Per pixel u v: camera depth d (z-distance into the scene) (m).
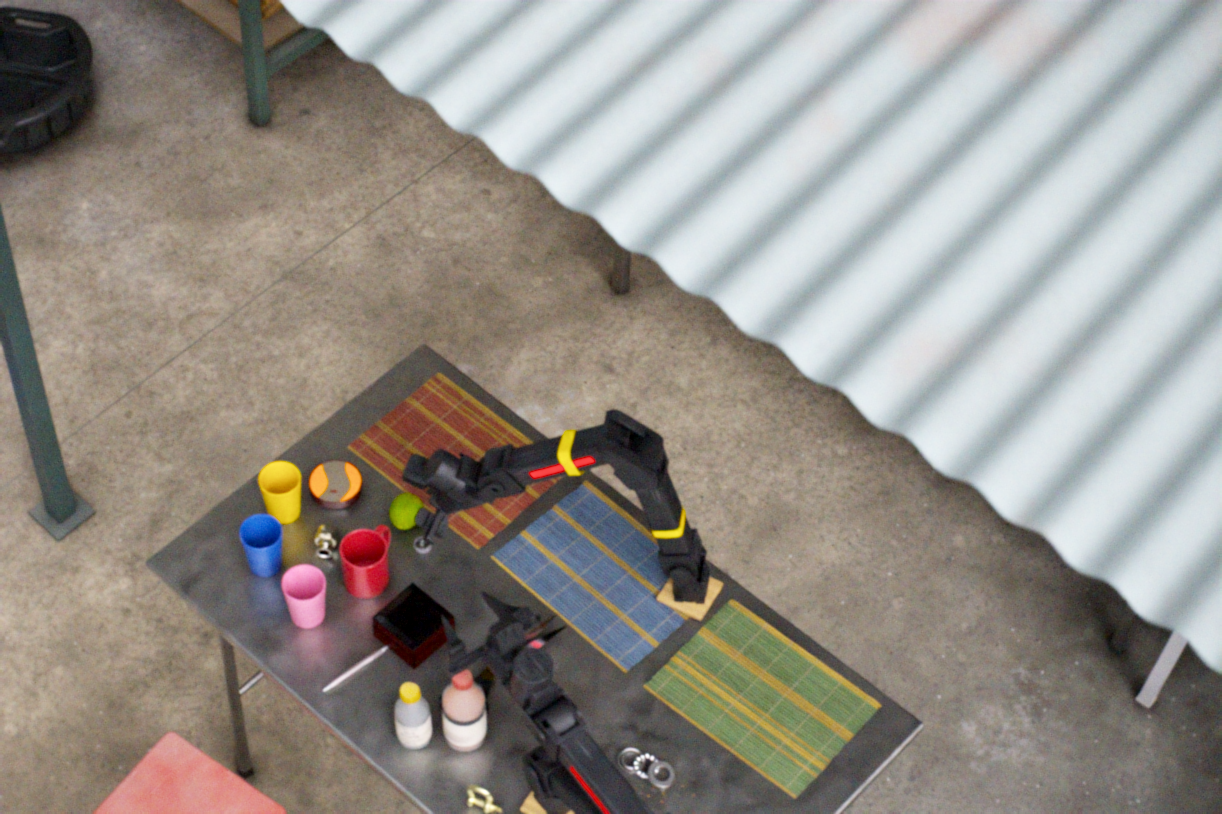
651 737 3.674
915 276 2.108
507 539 3.907
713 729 3.686
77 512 4.771
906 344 2.052
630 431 3.581
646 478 3.534
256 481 3.959
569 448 3.551
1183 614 1.889
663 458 3.590
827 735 3.686
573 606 3.824
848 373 2.037
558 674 3.742
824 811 3.600
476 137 5.528
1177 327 2.062
